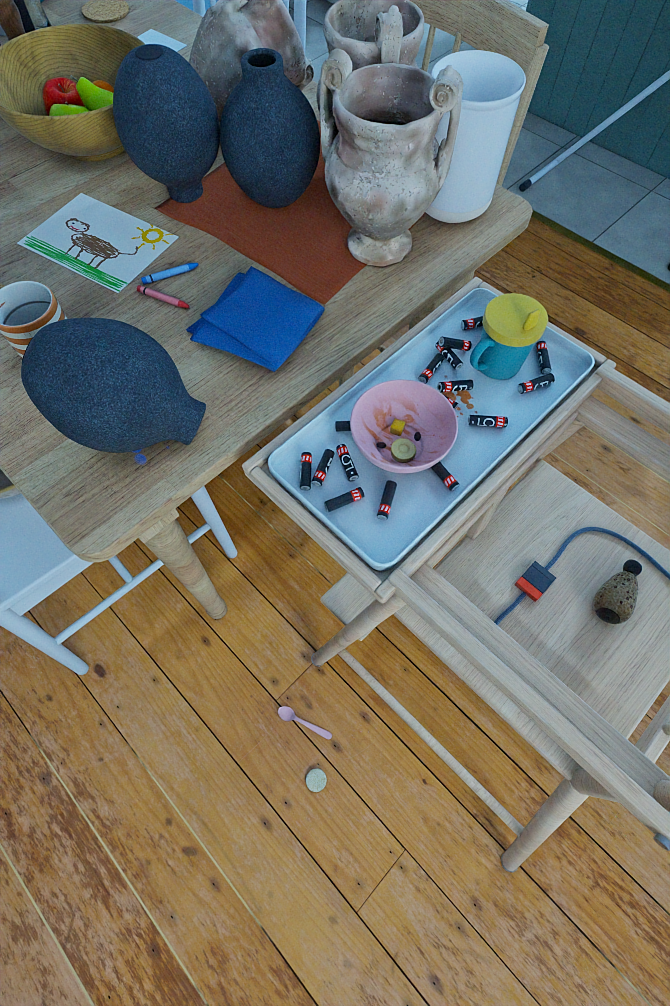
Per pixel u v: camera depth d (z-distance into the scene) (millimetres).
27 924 1093
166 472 694
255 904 1102
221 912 1097
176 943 1076
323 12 2755
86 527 659
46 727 1254
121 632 1350
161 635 1346
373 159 708
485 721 1252
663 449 722
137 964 1063
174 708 1269
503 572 823
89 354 581
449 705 1267
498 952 1067
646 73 1985
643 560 831
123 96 780
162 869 1129
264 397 747
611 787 519
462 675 757
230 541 1360
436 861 1132
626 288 1878
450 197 858
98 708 1270
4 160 989
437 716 1257
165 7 1238
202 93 804
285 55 933
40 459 704
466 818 1166
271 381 760
